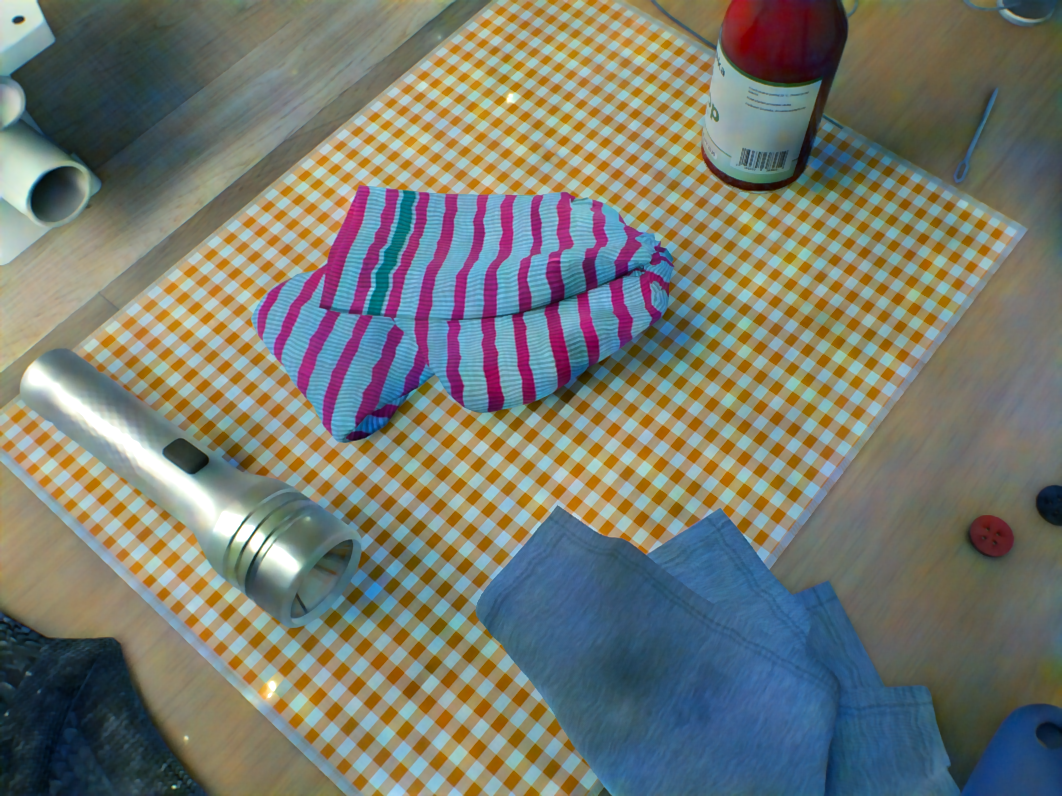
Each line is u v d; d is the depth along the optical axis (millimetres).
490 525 423
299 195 504
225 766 381
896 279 478
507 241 475
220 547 380
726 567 412
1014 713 360
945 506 426
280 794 376
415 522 424
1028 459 435
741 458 436
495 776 378
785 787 355
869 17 558
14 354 1463
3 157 1344
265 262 486
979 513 424
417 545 420
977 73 538
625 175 508
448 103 531
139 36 1754
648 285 440
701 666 390
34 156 1340
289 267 485
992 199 500
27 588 414
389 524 424
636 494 429
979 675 394
